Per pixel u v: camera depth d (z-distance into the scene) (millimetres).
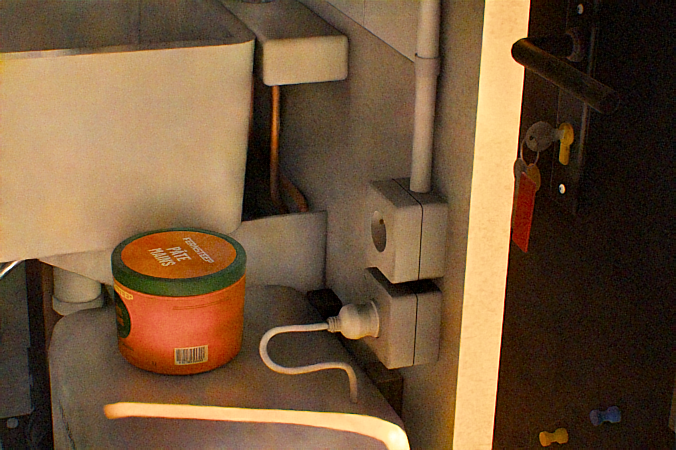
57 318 2025
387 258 1262
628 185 982
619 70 977
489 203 1211
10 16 1776
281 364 1376
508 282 1182
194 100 1405
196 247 1380
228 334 1356
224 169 1451
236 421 1274
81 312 1474
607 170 1007
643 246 973
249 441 1250
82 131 1377
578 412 1090
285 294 1524
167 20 1683
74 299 1686
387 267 1265
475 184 1198
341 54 1439
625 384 1017
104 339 1414
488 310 1255
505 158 1198
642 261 976
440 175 1259
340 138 1502
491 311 1257
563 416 1115
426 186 1265
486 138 1184
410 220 1239
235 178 1465
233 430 1259
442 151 1248
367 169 1434
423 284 1296
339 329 1294
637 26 949
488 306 1253
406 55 1286
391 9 1308
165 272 1324
